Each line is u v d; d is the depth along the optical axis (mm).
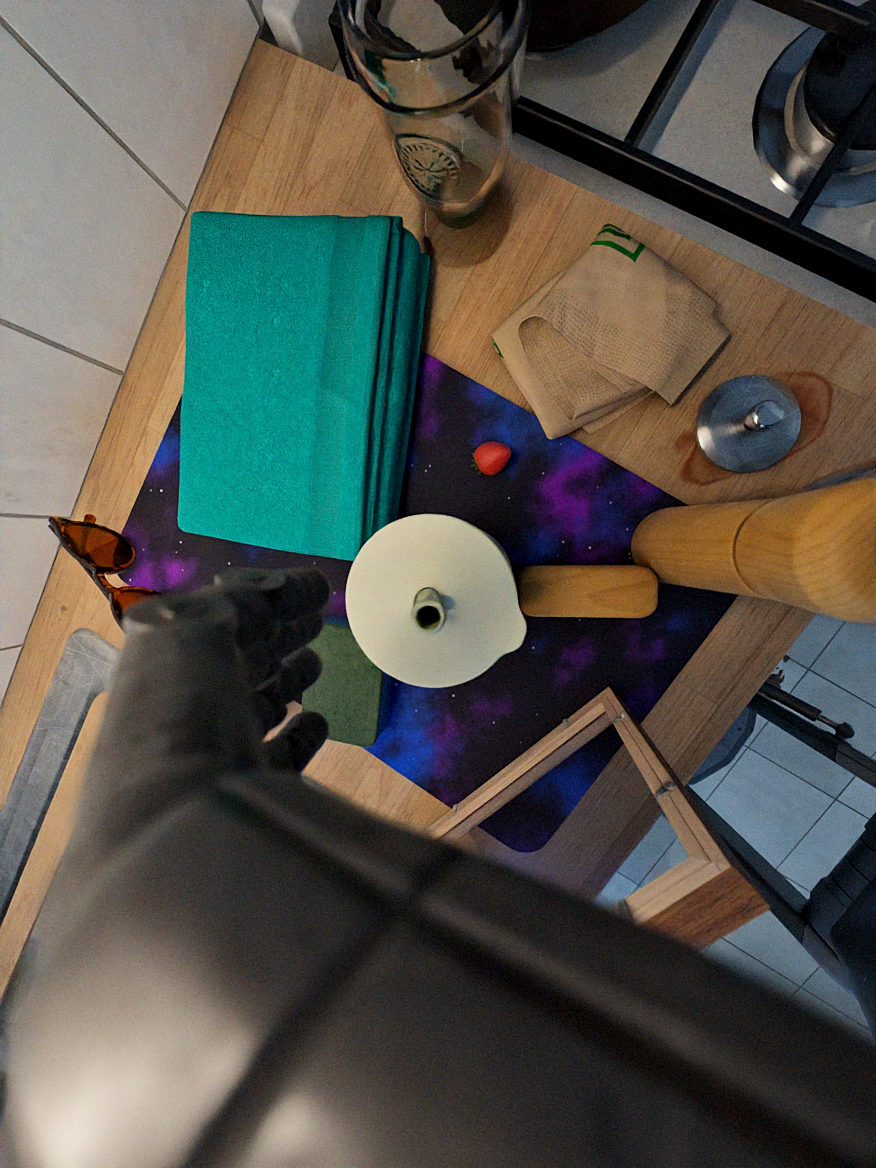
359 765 330
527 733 300
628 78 288
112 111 241
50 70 211
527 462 281
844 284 258
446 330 285
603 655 286
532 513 284
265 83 288
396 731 317
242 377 257
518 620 165
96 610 357
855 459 253
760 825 1145
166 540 333
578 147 268
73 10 207
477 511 290
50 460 313
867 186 268
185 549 331
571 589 251
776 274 285
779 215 246
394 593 173
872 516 108
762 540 137
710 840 139
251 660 86
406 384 266
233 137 296
